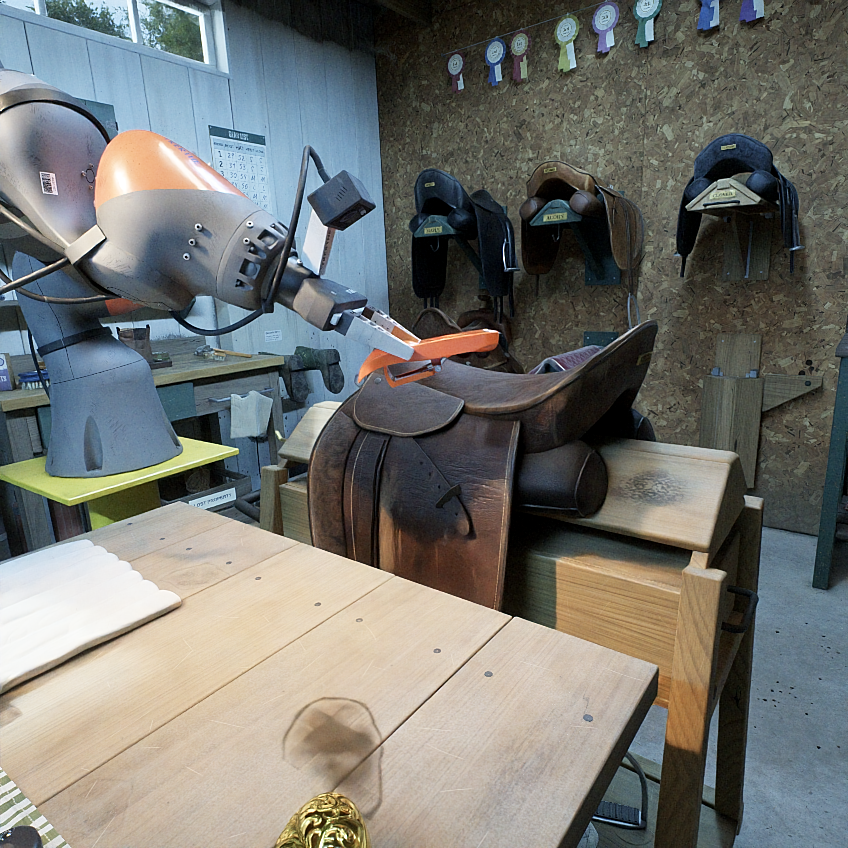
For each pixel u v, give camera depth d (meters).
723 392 2.455
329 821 0.309
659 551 0.760
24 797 0.399
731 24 2.295
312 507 0.914
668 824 0.672
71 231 0.596
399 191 3.403
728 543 0.807
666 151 2.523
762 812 1.257
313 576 0.683
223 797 0.392
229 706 0.477
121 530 0.840
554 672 0.500
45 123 0.590
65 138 0.605
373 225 3.444
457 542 0.766
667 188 2.551
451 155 3.150
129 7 2.351
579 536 0.813
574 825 0.369
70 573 0.691
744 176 2.354
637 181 2.618
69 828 0.375
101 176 0.568
